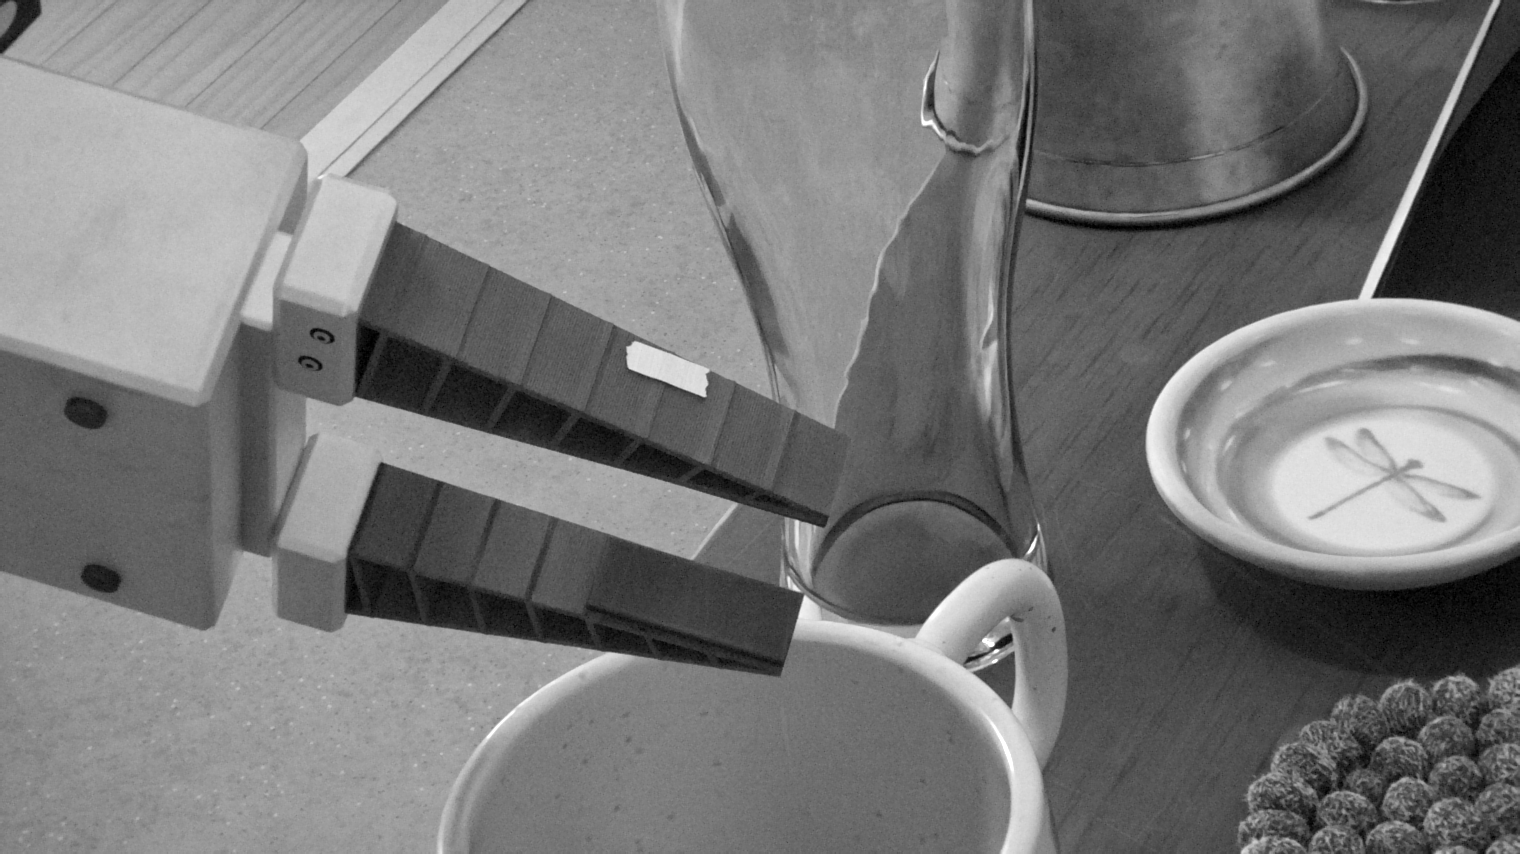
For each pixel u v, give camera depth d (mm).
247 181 529
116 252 521
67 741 2174
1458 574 734
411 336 512
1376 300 807
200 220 525
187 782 2131
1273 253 870
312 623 596
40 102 532
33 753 2168
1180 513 757
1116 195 885
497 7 2839
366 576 585
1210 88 873
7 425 534
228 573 577
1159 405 785
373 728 2151
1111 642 760
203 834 2092
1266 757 726
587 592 577
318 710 2170
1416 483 777
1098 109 877
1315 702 738
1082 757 732
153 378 513
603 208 2588
